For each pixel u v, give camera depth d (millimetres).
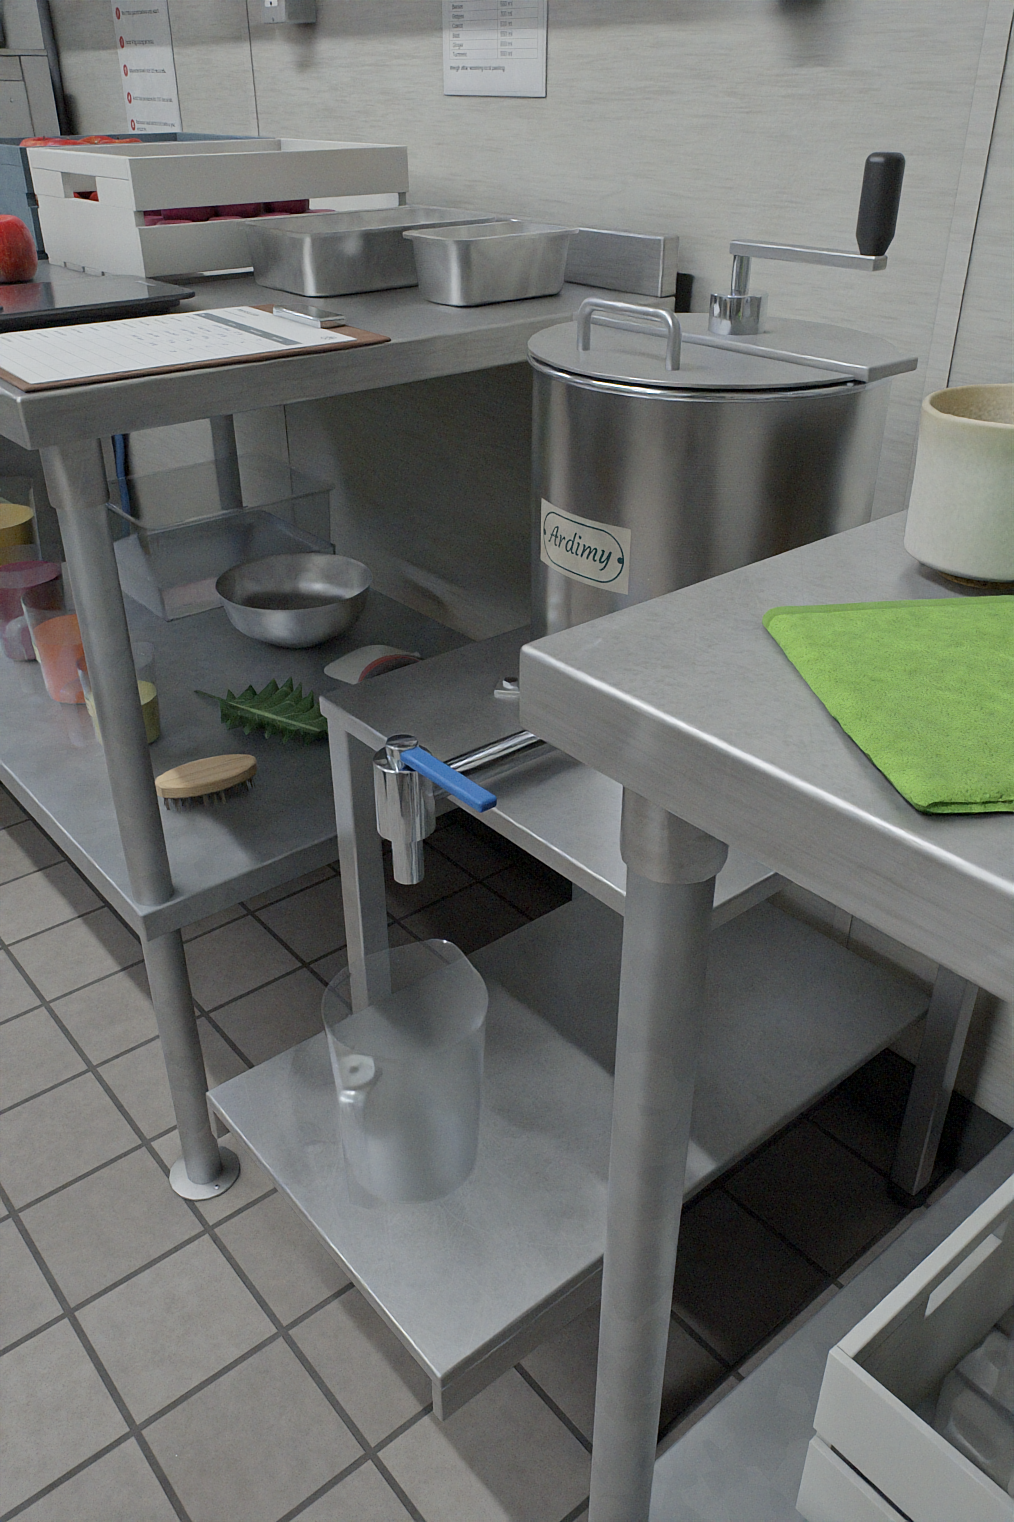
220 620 1766
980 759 386
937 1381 904
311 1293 1236
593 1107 1093
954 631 474
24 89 2155
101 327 1080
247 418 2135
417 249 1199
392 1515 1045
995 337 1031
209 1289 1241
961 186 1010
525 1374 1158
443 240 1150
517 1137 1063
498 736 996
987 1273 874
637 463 824
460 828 2000
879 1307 765
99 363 943
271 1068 1139
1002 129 972
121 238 1314
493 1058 1149
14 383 892
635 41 1224
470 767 892
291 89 1713
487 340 1115
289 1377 1156
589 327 867
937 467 513
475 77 1415
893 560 566
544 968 1264
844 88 1065
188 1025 1244
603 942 1302
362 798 1099
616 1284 656
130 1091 1484
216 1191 1345
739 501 820
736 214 1196
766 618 494
